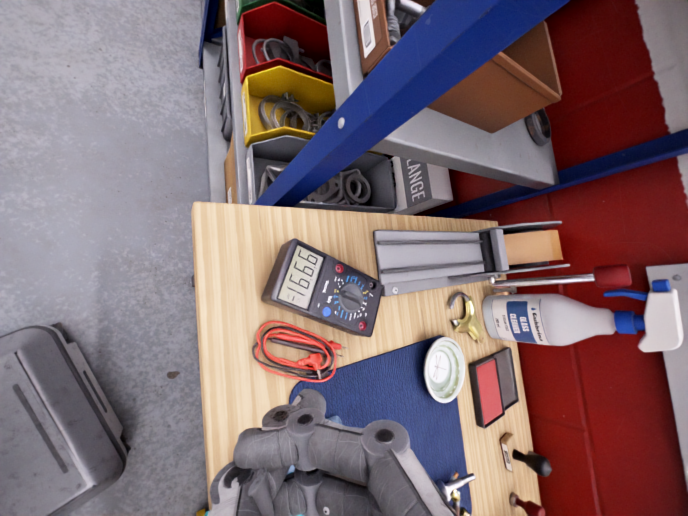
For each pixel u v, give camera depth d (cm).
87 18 99.1
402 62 19.0
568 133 50.7
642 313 43.4
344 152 27.9
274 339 30.0
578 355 50.7
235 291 29.5
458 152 33.5
